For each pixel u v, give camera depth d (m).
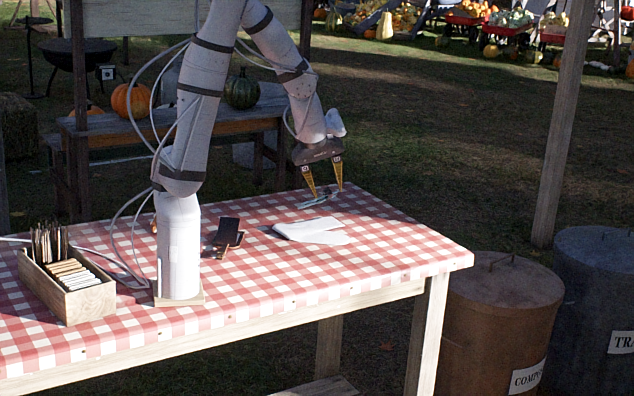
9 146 5.100
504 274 2.604
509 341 2.538
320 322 2.666
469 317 2.544
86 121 3.811
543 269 2.714
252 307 1.802
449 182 5.311
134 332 1.664
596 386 2.966
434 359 2.247
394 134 6.265
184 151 1.623
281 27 1.708
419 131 6.345
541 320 2.538
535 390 2.718
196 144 1.644
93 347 1.623
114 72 6.406
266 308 1.823
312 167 5.376
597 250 2.867
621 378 2.962
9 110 5.030
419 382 2.247
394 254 2.088
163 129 4.300
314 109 1.854
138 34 3.848
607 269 2.780
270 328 1.914
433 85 7.931
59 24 8.193
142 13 3.823
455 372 2.650
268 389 3.023
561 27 9.244
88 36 3.727
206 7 3.982
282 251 2.063
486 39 9.819
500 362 2.571
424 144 6.079
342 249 2.097
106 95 6.813
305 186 5.013
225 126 4.491
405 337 3.446
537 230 4.399
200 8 3.967
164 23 3.897
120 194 4.752
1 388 1.601
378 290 2.060
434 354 2.239
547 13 10.518
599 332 2.884
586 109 7.398
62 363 1.597
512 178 5.475
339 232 2.198
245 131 4.596
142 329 1.674
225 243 2.069
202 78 1.602
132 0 3.777
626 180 5.557
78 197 4.123
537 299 2.518
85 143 3.845
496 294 2.521
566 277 2.910
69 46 6.296
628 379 2.982
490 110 7.123
